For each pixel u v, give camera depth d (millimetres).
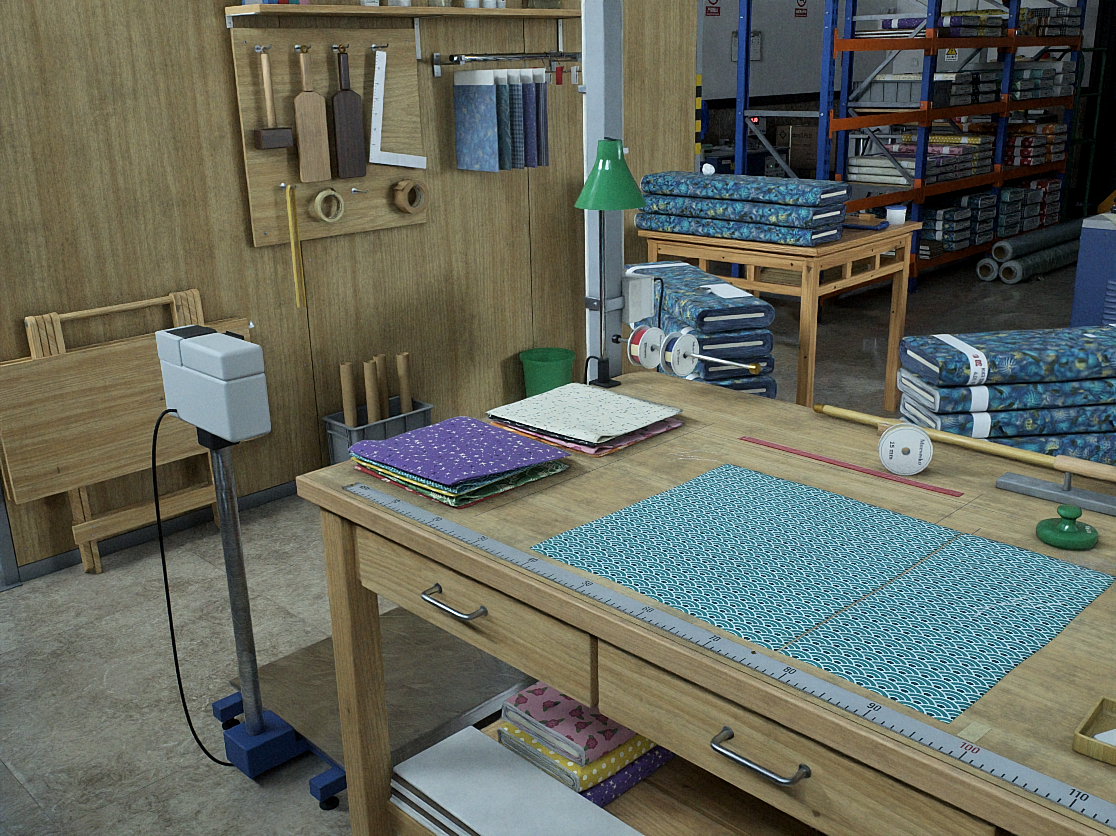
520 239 4330
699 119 4950
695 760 1268
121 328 3266
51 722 2520
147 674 2710
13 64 2912
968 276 7208
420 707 2393
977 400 2531
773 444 1842
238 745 2254
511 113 3924
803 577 1375
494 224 4218
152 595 3116
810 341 3927
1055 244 7390
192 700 2594
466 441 1776
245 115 3367
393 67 3708
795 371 5153
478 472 1631
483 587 1490
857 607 1298
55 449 3104
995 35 6937
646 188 4223
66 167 3061
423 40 3813
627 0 4475
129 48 3115
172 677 2694
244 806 2218
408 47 3733
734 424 1952
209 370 1965
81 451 3157
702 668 1196
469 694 2437
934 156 6903
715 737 1203
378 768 1896
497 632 1492
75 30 3004
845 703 1106
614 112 2123
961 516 1545
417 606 1623
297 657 2607
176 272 3351
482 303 4258
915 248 6663
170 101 3229
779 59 9465
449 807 1800
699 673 1201
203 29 3255
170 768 2344
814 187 3752
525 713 1929
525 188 4292
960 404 2531
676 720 1276
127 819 2188
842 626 1256
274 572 3238
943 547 1449
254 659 2238
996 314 6161
